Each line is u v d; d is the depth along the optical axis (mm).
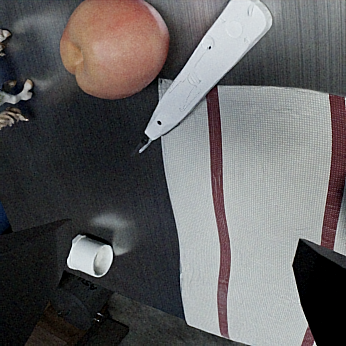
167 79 313
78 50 268
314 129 255
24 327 84
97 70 248
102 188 424
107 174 409
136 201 400
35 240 87
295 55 244
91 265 432
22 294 83
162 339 2126
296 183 281
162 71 314
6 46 422
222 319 396
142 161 370
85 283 1987
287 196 290
